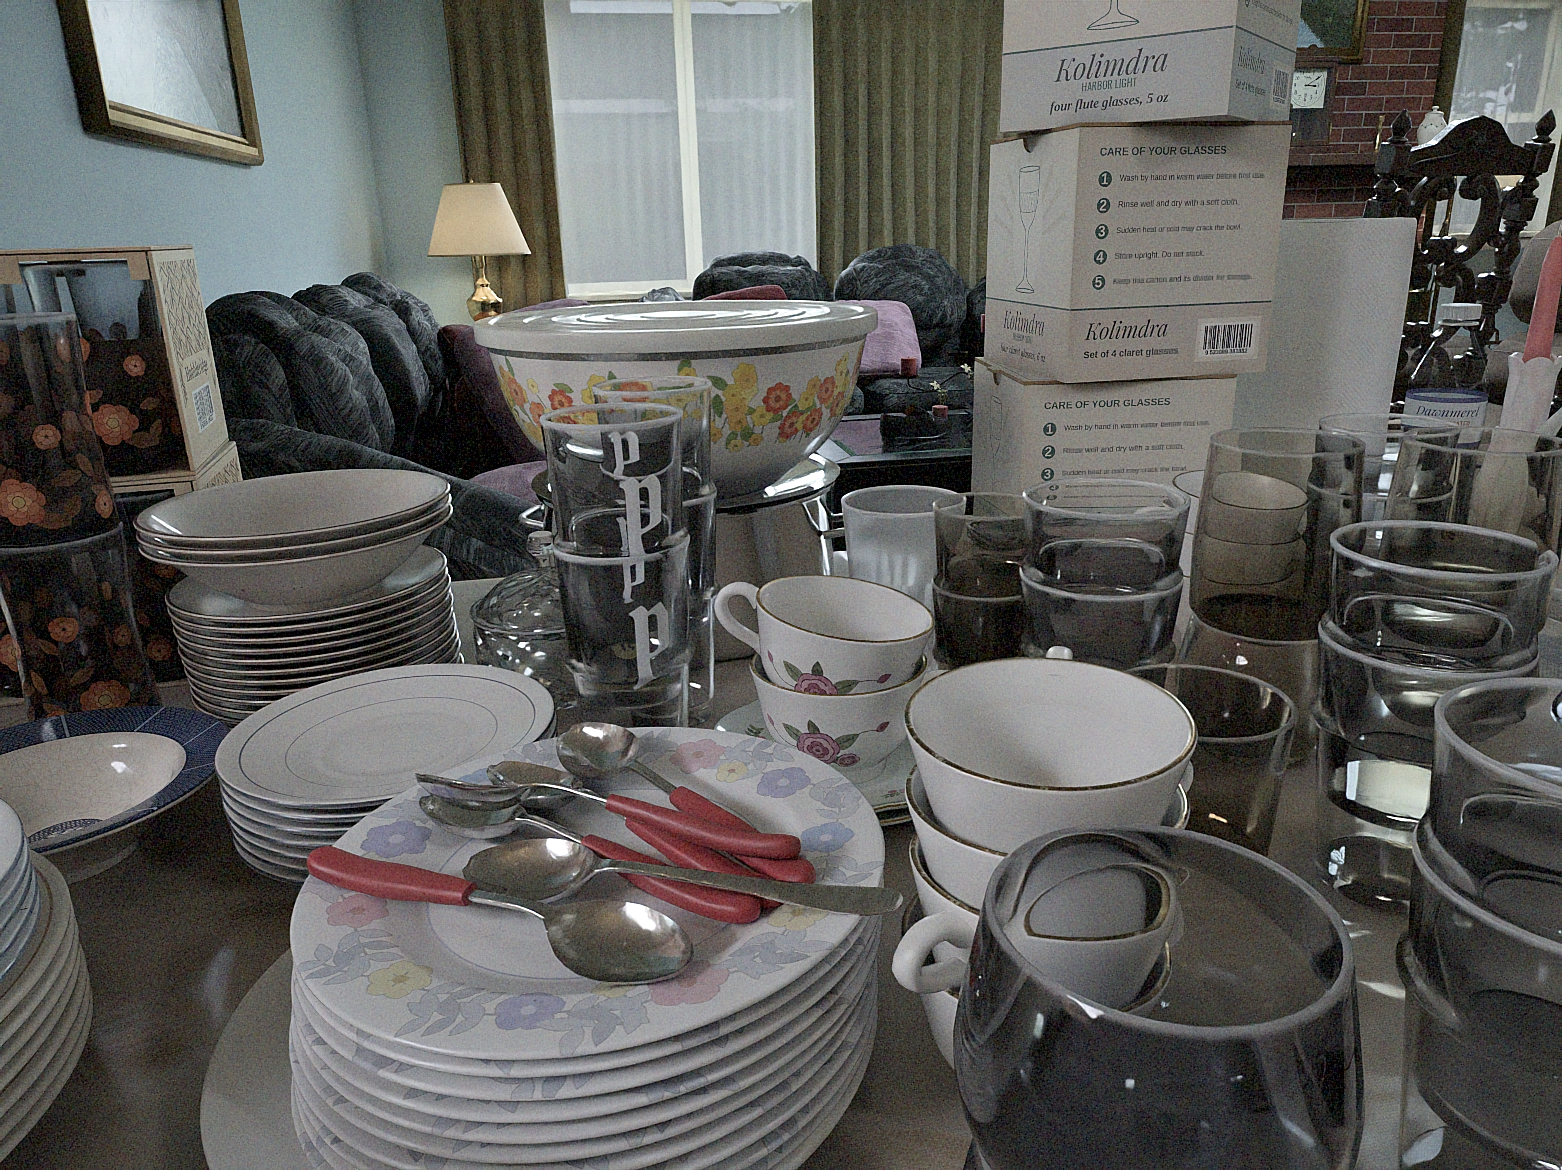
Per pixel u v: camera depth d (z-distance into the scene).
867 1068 0.389
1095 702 0.369
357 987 0.324
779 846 0.362
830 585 0.594
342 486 0.729
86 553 0.761
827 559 0.805
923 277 4.780
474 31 4.689
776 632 0.527
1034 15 0.758
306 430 1.905
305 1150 0.336
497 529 1.740
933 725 0.360
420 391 2.678
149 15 2.271
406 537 0.621
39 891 0.389
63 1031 0.368
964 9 5.031
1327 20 5.024
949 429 3.501
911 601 0.576
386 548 0.619
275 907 0.493
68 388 0.728
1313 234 0.869
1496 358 3.330
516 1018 0.308
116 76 2.076
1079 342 0.781
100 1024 0.422
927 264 4.805
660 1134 0.303
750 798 0.429
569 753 0.462
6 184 1.661
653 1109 0.304
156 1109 0.380
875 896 0.346
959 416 3.834
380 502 0.718
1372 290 0.872
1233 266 0.787
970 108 5.143
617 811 0.384
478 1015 0.310
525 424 0.737
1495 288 2.448
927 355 5.060
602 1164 0.302
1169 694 0.345
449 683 0.595
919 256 4.851
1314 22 5.016
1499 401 3.346
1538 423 0.930
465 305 5.085
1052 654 0.383
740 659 0.762
